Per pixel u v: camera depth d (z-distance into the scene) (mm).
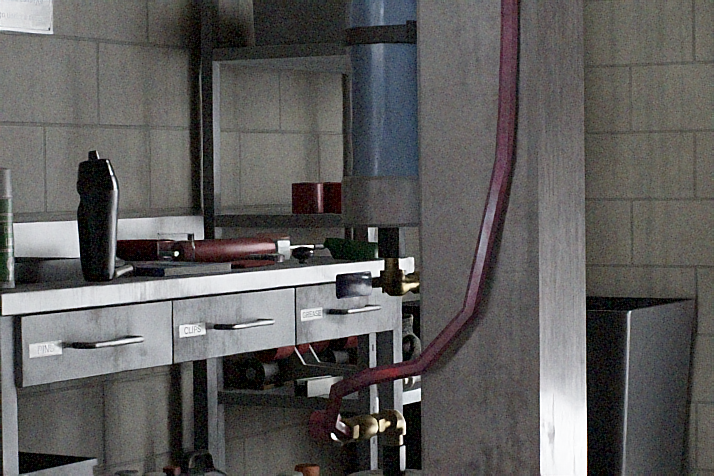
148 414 4697
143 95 4670
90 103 4487
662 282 5750
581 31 1483
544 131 1422
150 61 4695
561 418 1453
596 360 5231
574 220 1473
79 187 3571
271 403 4788
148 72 4688
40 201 4328
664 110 5727
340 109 5508
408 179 1485
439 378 1452
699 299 5695
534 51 1409
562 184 1452
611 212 5822
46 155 4346
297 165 5303
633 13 5764
